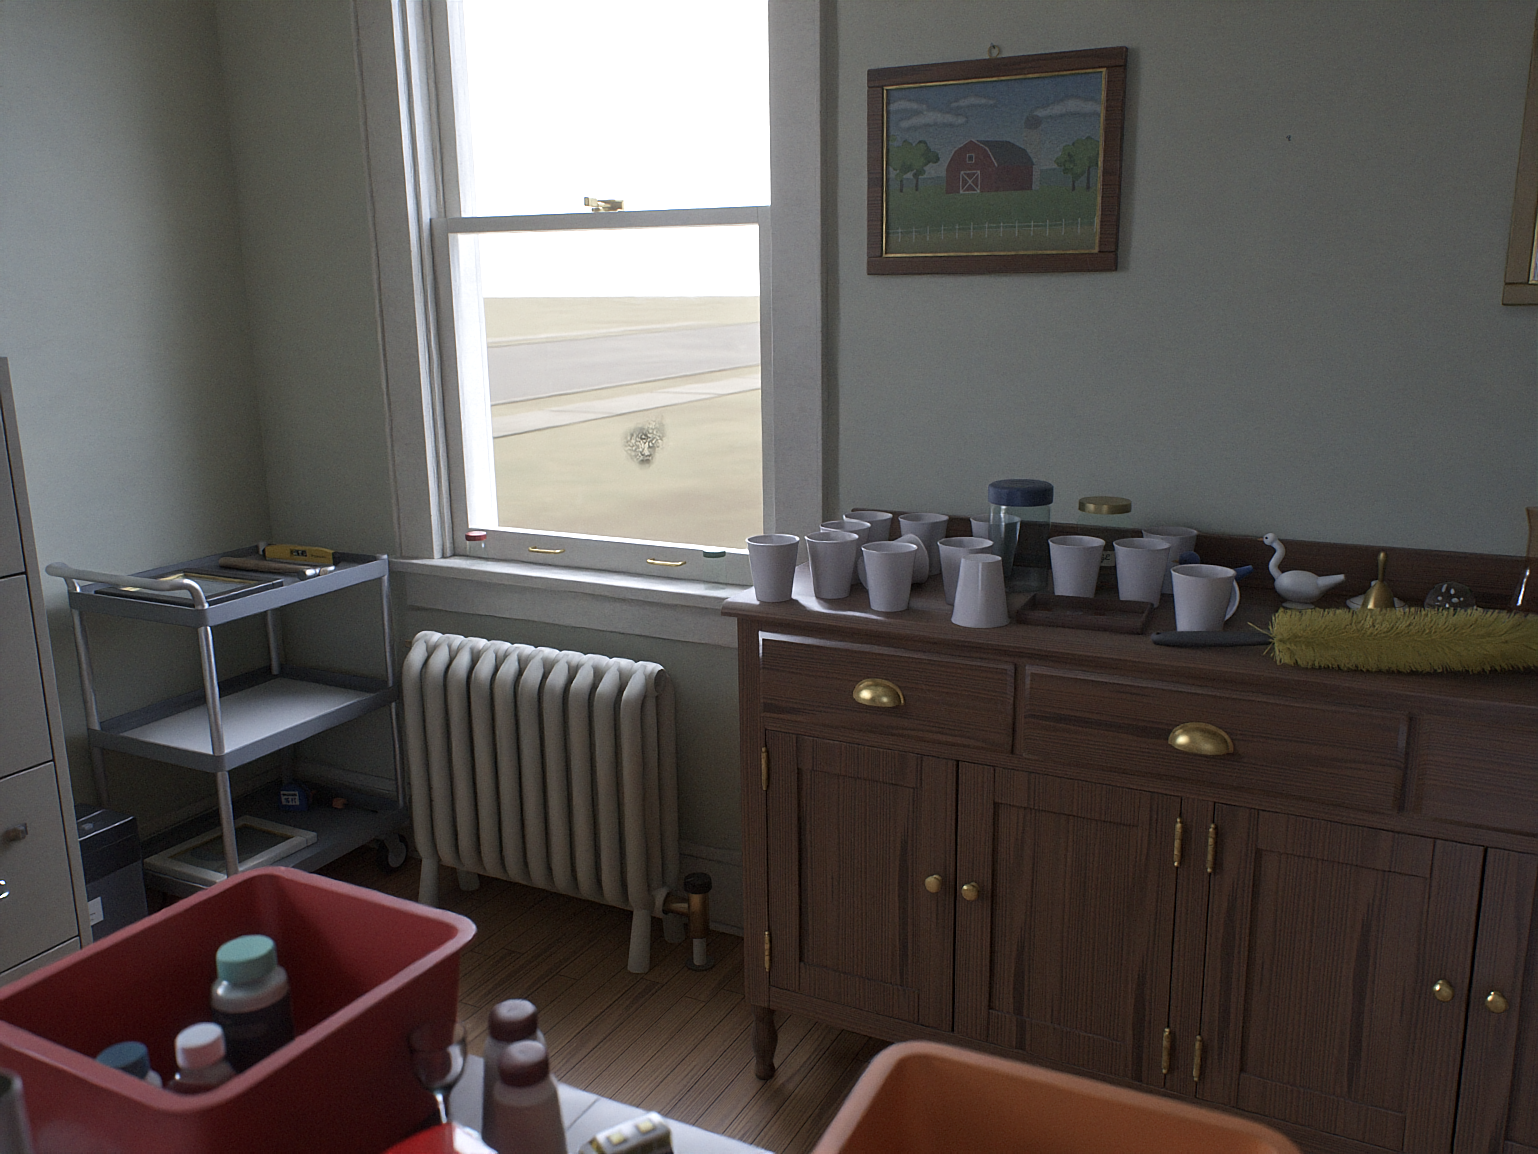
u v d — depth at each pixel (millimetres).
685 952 2862
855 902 2232
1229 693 1853
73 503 2886
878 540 2365
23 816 2167
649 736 2729
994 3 2278
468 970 2804
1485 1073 1812
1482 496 2095
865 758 2155
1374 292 2104
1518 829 1718
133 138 2934
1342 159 2085
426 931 1123
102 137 2868
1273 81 2107
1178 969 1983
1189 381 2262
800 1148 2222
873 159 2412
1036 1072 891
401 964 1143
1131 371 2303
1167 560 2098
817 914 2273
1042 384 2379
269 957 1105
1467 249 2034
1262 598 2160
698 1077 2421
